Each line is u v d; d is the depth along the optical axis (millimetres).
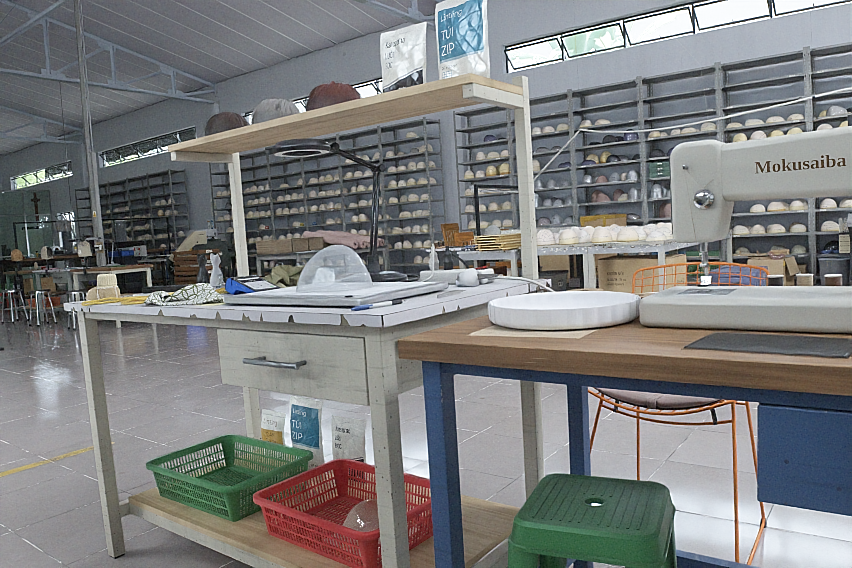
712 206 1037
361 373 1236
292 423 2189
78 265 15622
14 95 16779
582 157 10007
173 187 16731
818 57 7948
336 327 1264
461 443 2878
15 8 11940
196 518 1823
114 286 1896
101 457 1938
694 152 1044
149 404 3938
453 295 1411
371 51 12284
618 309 1099
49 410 3924
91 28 12667
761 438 820
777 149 972
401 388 1313
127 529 2182
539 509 1156
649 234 5077
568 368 943
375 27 11984
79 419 3672
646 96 9312
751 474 2300
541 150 9851
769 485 819
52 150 20762
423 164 11244
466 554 1531
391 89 1733
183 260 10029
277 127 1845
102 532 2166
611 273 5416
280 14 11726
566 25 9915
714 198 1033
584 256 5325
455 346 1061
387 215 12165
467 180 10665
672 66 9044
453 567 1151
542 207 9908
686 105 8992
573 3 9805
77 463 2900
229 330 1473
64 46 13574
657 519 1077
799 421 790
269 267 13969
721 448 2581
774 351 821
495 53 10708
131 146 17776
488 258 5881
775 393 805
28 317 10025
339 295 1354
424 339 1111
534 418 1670
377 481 1237
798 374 760
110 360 5603
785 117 8259
